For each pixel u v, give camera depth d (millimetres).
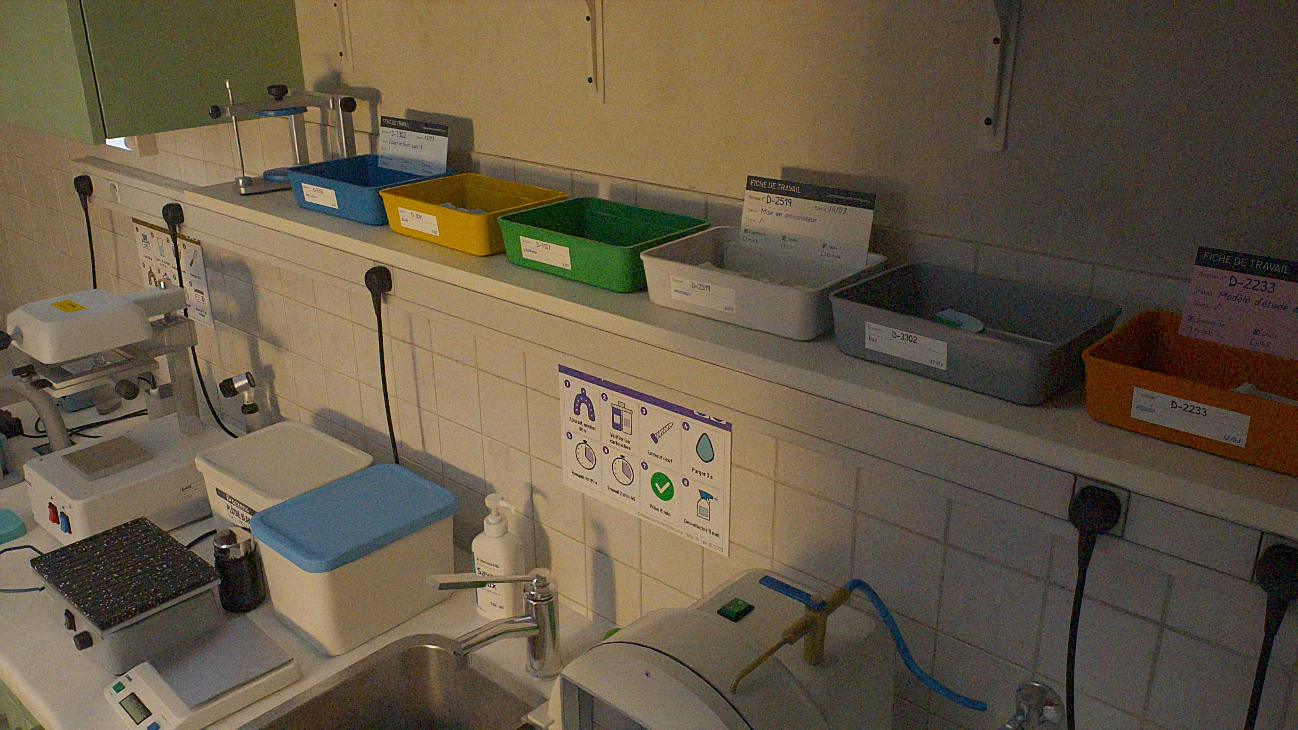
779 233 1093
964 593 1130
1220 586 895
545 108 1360
